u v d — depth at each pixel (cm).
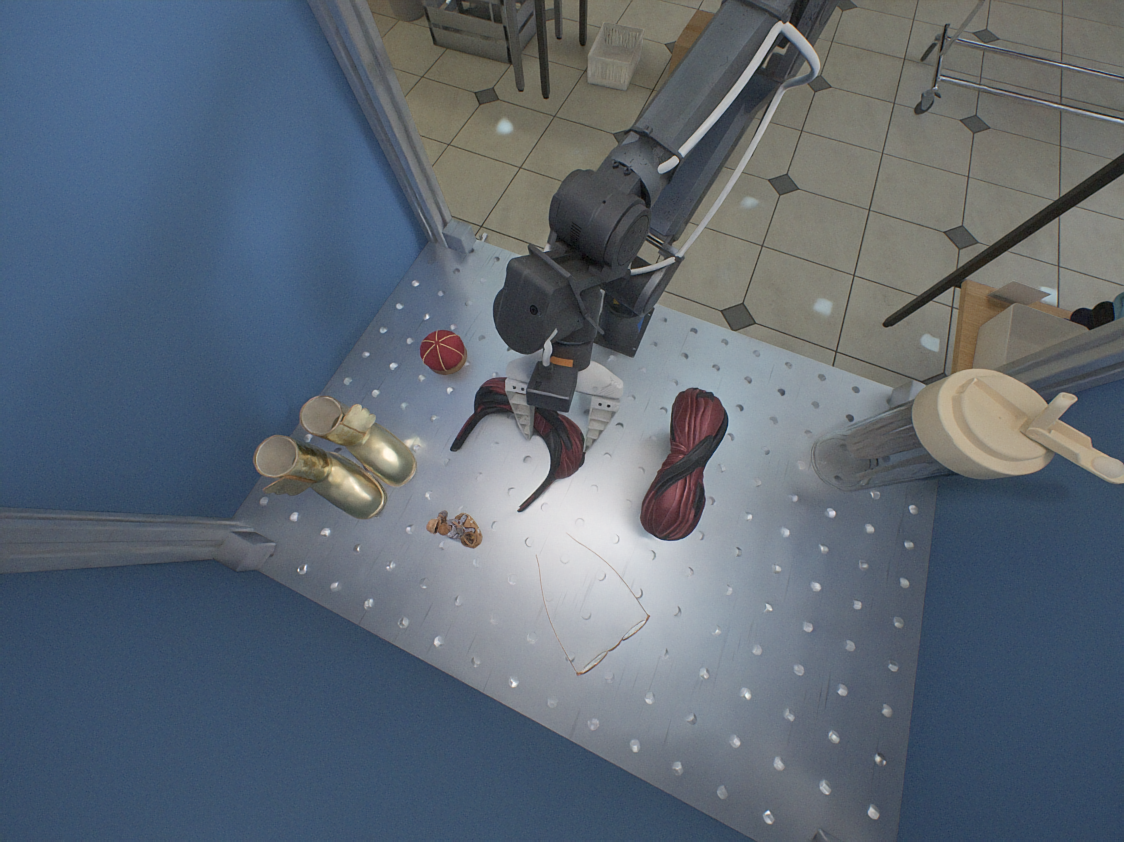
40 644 24.2
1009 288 108.0
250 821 19.7
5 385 27.4
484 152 176.4
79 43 24.8
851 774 40.4
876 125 181.5
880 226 160.7
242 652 31.8
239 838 18.8
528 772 33.2
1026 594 36.2
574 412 54.2
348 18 35.8
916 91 189.6
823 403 54.5
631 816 33.6
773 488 50.5
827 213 163.2
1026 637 34.9
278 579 47.0
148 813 18.1
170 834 17.7
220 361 40.6
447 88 191.7
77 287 28.9
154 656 27.3
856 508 49.6
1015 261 154.3
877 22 208.9
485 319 59.4
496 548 48.1
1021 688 33.8
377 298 58.6
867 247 157.0
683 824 35.8
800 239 158.5
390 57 200.2
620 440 52.8
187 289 35.4
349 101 42.8
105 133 27.3
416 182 52.0
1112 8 212.5
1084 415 37.5
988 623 38.3
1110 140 177.4
